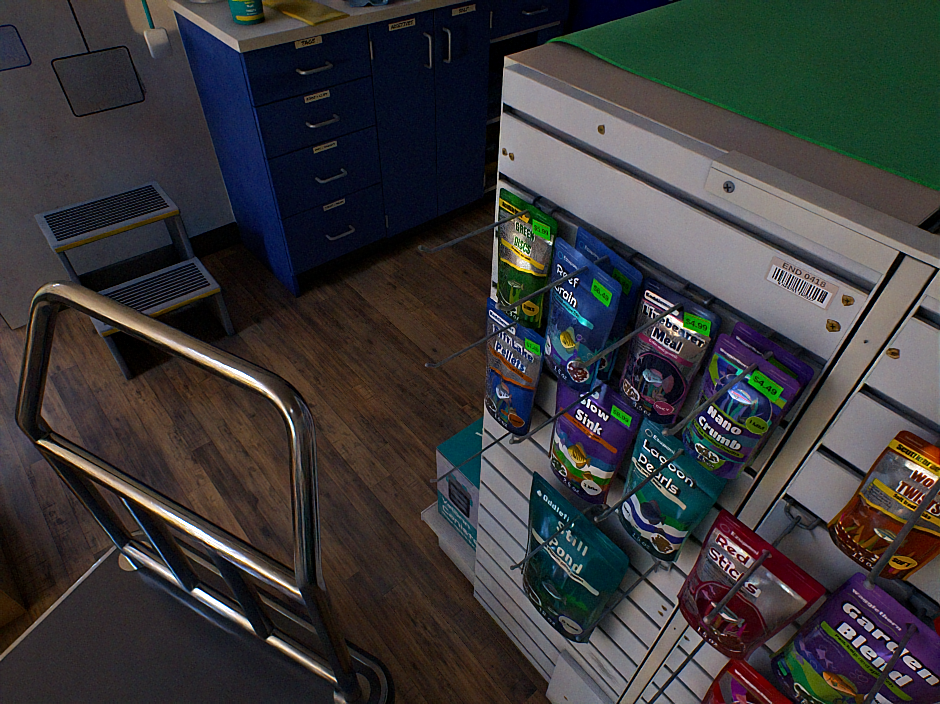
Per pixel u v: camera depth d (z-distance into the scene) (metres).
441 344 2.096
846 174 0.459
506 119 0.627
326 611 0.788
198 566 1.214
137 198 1.950
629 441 0.670
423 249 0.554
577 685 1.154
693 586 0.627
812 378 0.491
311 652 1.041
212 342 2.076
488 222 2.637
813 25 0.696
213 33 1.684
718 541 0.575
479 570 1.341
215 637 1.120
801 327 0.478
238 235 2.460
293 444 0.681
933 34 0.681
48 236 1.795
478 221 2.641
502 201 0.654
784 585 0.534
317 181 2.006
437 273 2.375
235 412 1.864
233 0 1.625
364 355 2.049
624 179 0.546
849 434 0.489
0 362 1.988
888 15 0.727
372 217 2.248
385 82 1.969
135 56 1.889
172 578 1.130
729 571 0.578
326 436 1.808
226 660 1.093
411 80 2.030
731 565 0.574
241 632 1.127
